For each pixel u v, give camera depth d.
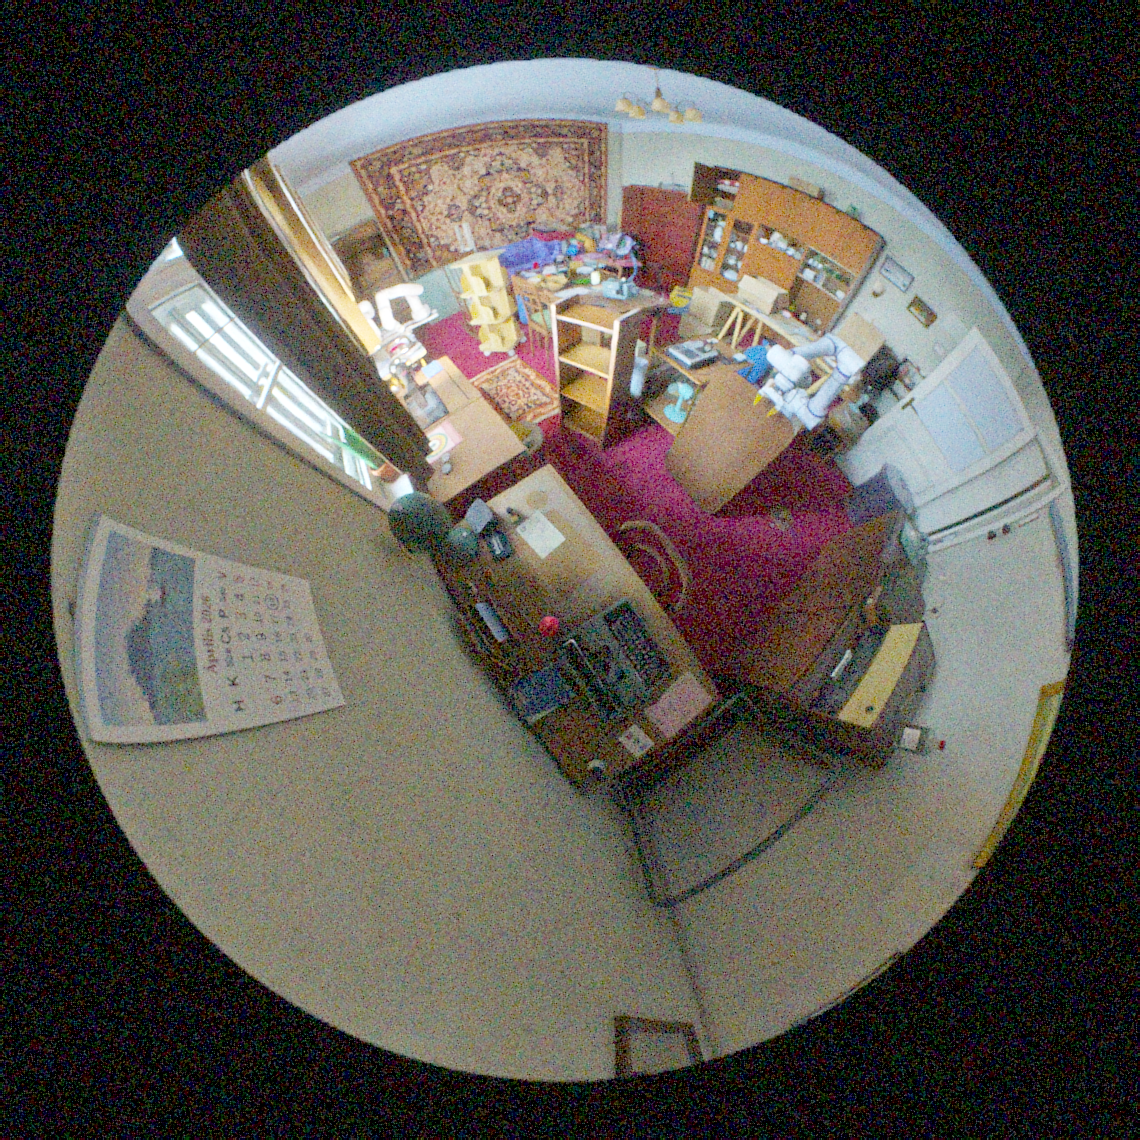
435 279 2.065
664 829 0.861
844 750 0.462
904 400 0.727
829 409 1.872
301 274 0.140
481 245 2.025
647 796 1.178
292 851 0.075
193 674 0.084
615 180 1.311
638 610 0.843
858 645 0.629
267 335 0.171
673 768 1.284
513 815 0.401
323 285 0.495
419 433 0.649
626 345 1.068
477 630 0.791
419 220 1.239
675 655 0.799
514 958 0.109
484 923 0.148
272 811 0.089
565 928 0.204
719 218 1.136
